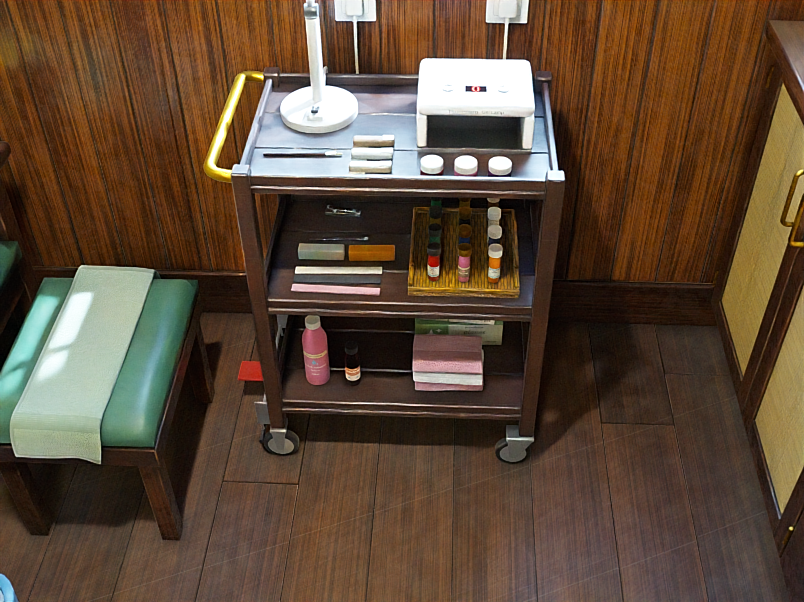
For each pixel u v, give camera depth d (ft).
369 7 6.386
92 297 6.639
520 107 5.521
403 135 5.899
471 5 6.364
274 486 7.007
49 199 7.675
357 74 6.323
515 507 6.838
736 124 6.853
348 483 7.015
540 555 6.541
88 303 6.592
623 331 8.142
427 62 5.908
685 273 7.820
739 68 6.554
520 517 6.774
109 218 7.774
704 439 7.261
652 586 6.346
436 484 6.997
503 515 6.789
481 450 7.226
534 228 6.637
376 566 6.497
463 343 6.871
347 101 6.086
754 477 6.987
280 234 6.747
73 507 6.886
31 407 5.873
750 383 6.795
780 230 6.320
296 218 6.880
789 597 5.870
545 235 5.623
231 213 7.669
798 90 5.701
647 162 7.118
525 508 6.830
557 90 6.757
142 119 7.115
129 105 7.038
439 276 6.307
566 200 7.397
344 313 6.162
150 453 5.952
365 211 6.928
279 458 7.196
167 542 6.659
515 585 6.373
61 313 6.519
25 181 7.565
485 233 6.682
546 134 5.843
